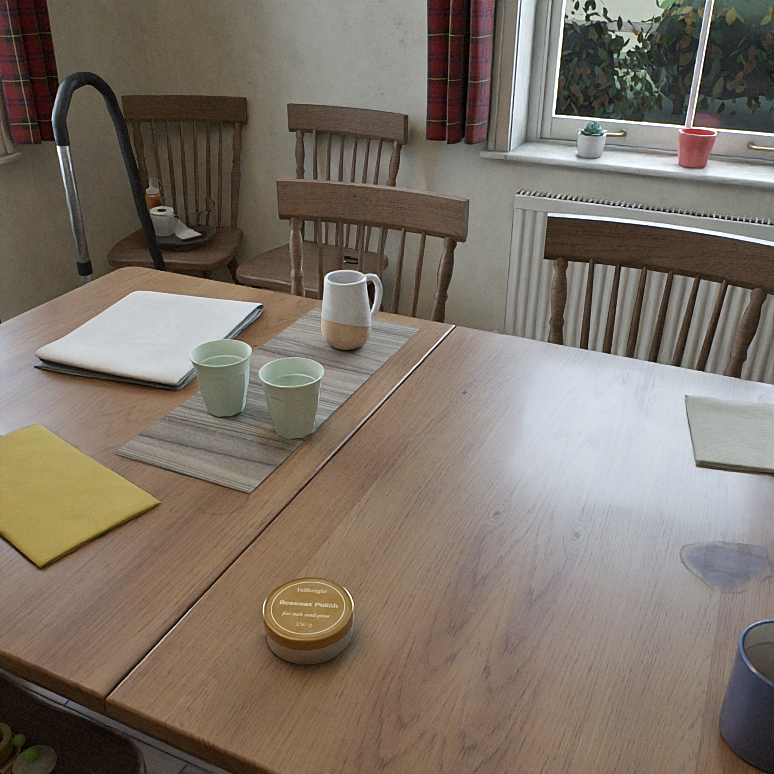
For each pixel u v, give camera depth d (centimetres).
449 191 265.7
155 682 74.7
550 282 255.5
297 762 67.4
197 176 292.2
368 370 130.1
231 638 79.6
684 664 76.9
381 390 124.5
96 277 292.3
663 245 152.3
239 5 267.8
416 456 108.4
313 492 101.1
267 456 107.9
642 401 122.0
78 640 79.1
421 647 78.7
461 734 69.9
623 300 248.0
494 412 118.8
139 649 78.2
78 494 99.7
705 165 235.5
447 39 233.0
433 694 73.7
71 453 107.9
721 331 239.2
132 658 77.2
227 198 303.9
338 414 118.0
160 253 261.0
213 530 94.3
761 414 117.7
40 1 229.9
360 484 102.7
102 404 120.2
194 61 284.2
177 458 107.4
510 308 264.7
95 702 74.0
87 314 149.6
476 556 90.6
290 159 285.3
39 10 231.2
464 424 115.8
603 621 81.9
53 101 243.1
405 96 257.8
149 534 93.6
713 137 229.3
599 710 72.2
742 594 85.4
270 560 89.8
